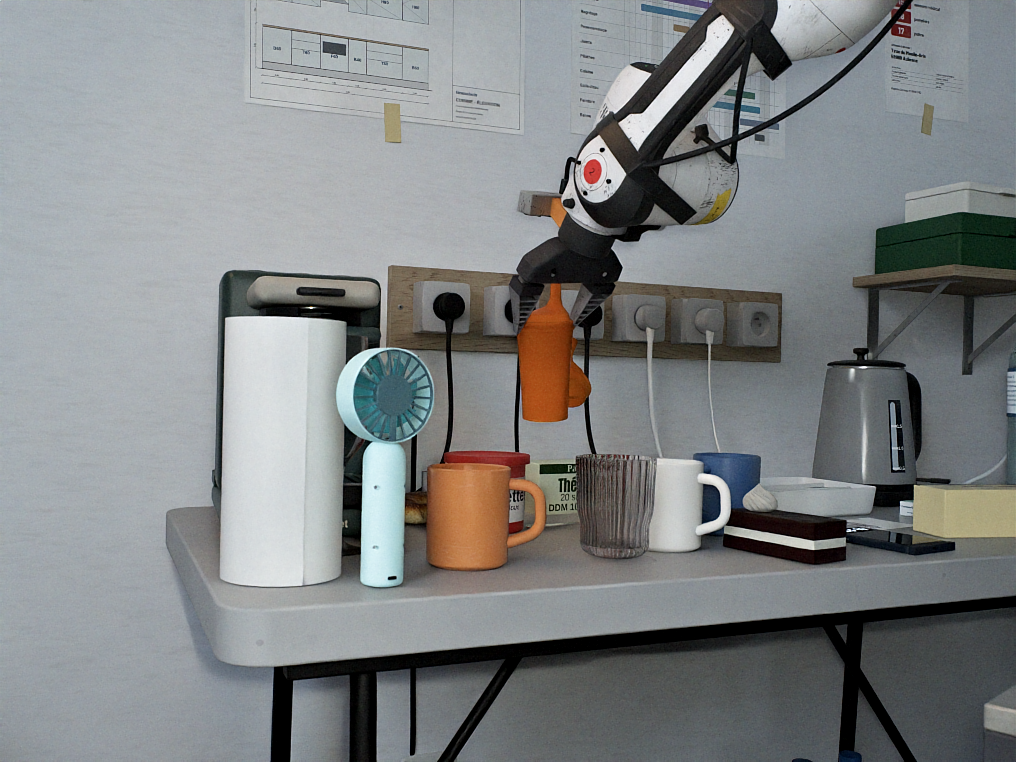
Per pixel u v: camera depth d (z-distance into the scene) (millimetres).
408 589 801
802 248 1700
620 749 1562
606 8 1538
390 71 1397
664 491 1001
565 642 888
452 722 1446
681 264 1600
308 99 1350
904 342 1797
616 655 1557
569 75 1515
